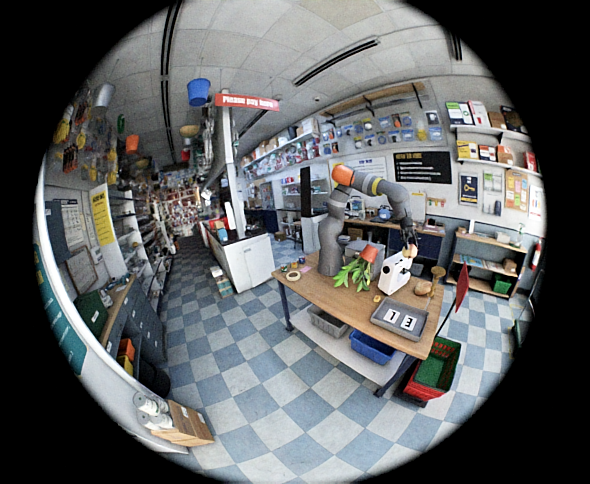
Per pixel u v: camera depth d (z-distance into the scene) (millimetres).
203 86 896
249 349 1303
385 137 1989
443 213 1599
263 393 817
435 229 1439
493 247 890
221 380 907
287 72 1449
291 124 3607
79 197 510
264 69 1319
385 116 1817
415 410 332
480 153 738
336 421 505
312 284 1114
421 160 1662
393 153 2003
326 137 2941
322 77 1584
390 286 797
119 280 974
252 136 4116
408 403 428
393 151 1993
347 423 465
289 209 4274
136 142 1267
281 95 2097
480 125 543
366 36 582
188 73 948
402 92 1332
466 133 870
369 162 2413
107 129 815
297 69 1389
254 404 706
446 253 1649
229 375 975
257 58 1065
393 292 838
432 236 1445
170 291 2364
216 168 2457
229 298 2201
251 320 1736
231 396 757
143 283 1787
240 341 1408
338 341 1135
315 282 1133
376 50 776
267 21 477
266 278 2491
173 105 1469
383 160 2188
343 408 605
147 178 3012
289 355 1215
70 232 370
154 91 930
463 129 839
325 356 1149
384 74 1237
